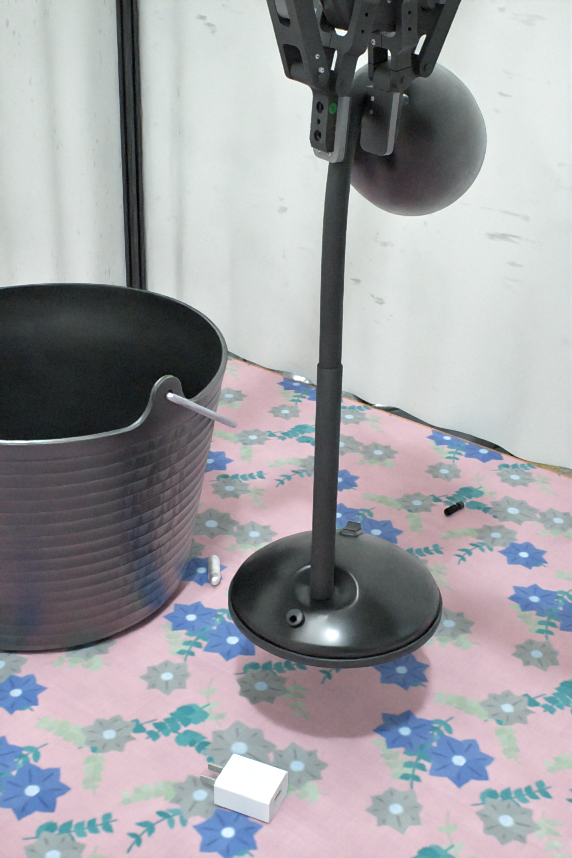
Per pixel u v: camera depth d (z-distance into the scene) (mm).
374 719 862
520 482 1201
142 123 1436
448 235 1211
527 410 1222
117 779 797
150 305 1048
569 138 1081
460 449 1264
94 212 1444
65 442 786
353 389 1383
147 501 866
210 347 984
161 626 958
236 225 1403
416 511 1141
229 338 1485
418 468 1222
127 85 1392
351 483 1188
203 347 999
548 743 843
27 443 781
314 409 1345
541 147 1111
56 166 1377
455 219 1197
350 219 1289
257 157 1338
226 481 1184
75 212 1425
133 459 829
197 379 1009
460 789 799
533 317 1178
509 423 1251
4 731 837
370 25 593
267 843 750
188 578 1023
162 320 1044
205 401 872
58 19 1310
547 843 756
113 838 749
